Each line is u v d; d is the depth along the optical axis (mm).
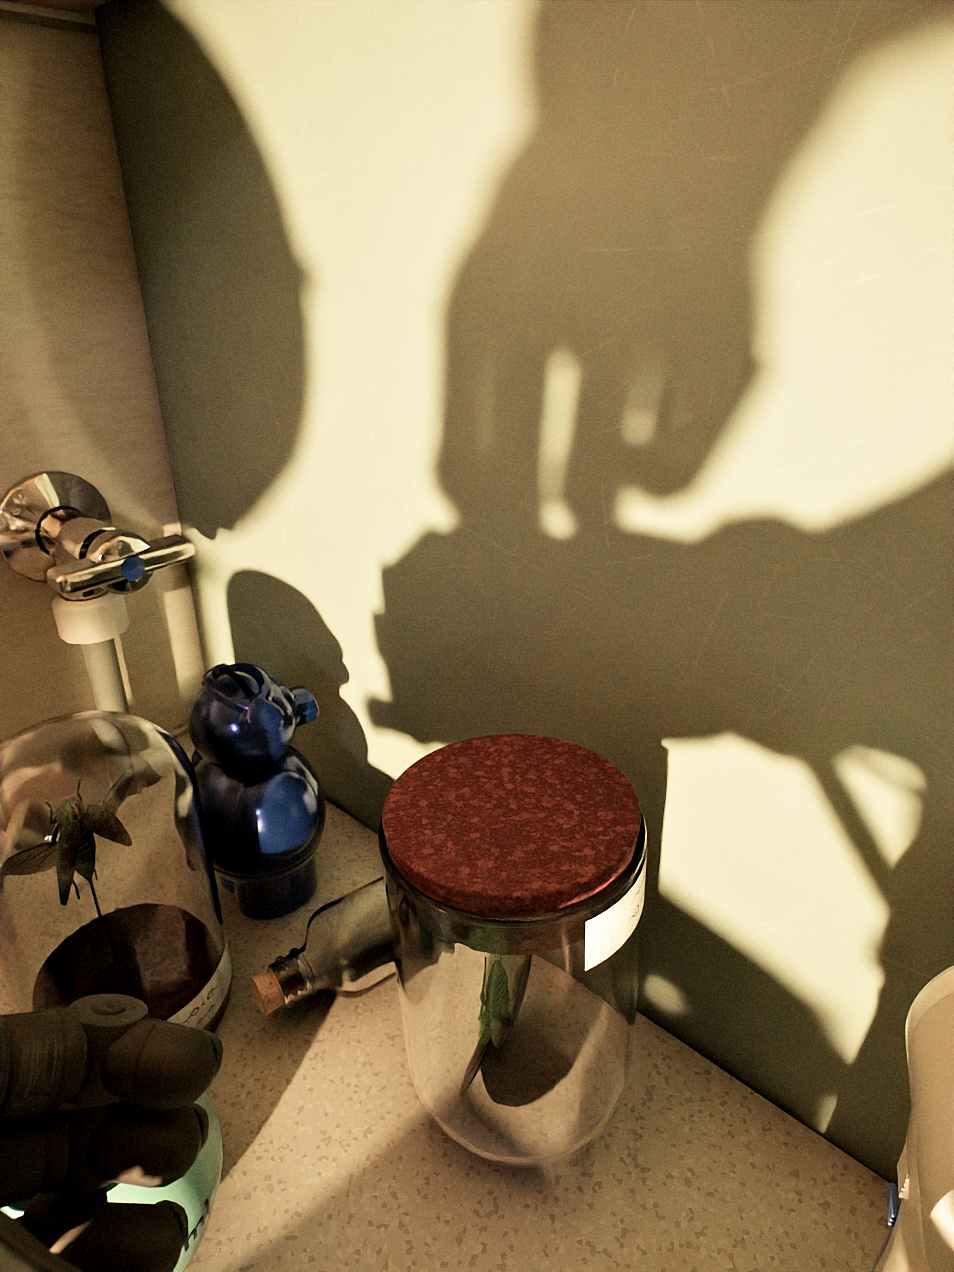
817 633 225
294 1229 257
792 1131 284
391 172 276
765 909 269
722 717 255
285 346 348
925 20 166
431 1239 254
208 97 329
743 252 205
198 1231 235
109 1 343
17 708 437
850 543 210
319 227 309
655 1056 310
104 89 379
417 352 295
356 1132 285
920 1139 160
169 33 333
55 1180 155
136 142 375
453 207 263
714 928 287
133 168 383
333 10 270
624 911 221
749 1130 284
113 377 422
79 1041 153
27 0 340
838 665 223
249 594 442
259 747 335
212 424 410
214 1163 243
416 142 264
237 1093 299
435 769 257
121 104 373
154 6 333
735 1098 295
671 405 232
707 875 281
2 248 369
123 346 421
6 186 363
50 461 412
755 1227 256
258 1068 308
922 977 237
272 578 419
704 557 241
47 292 388
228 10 304
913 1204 166
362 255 298
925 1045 171
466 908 212
